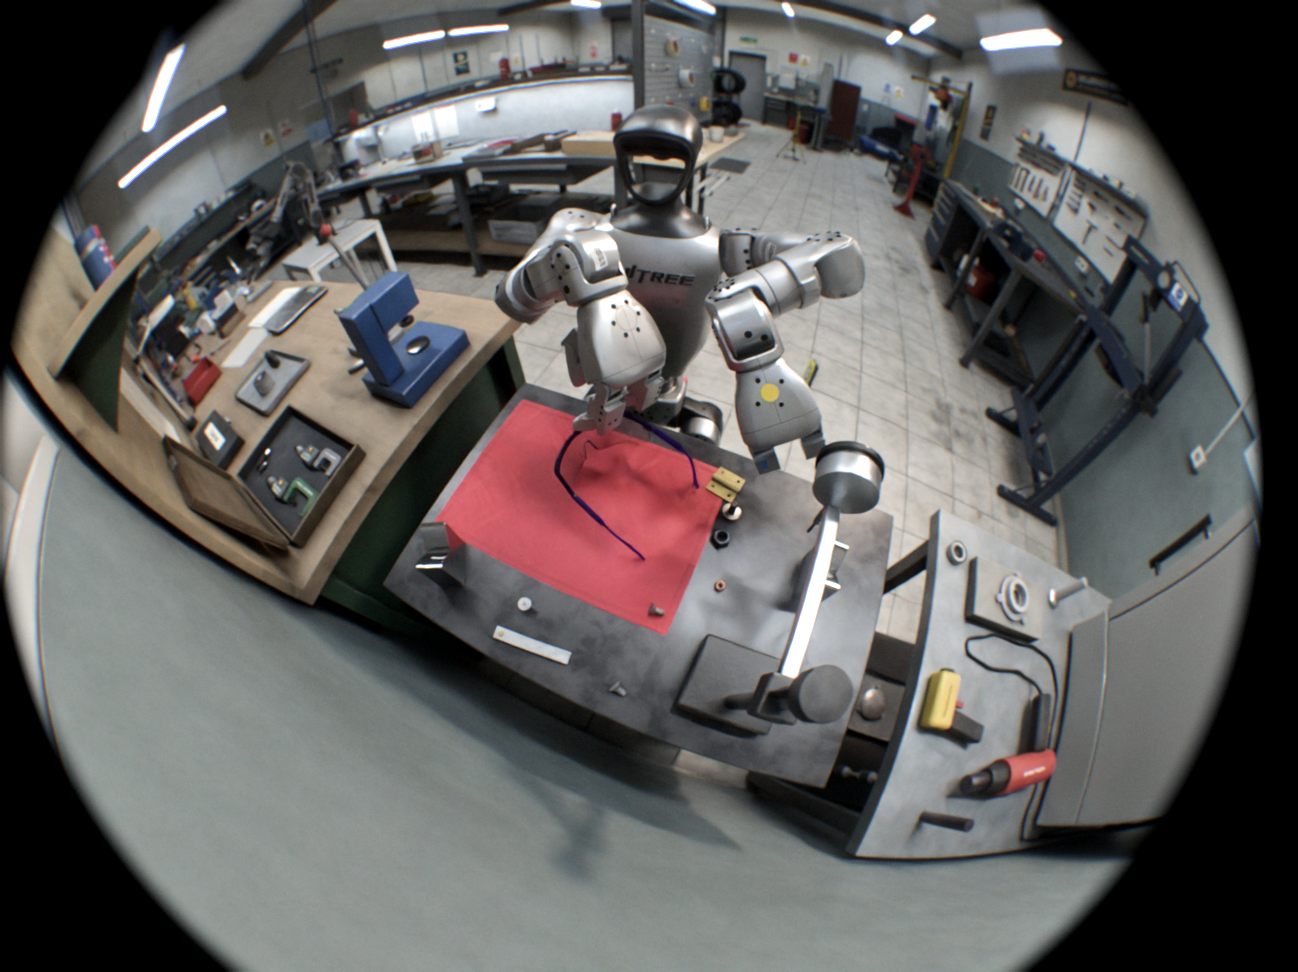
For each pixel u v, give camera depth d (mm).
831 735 380
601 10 4846
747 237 486
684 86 1337
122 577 110
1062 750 305
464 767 338
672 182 1869
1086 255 1016
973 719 403
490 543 519
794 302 375
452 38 3659
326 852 92
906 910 158
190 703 103
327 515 542
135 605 109
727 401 1819
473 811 244
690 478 564
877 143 5616
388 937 59
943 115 3259
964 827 252
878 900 197
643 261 541
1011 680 444
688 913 176
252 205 2904
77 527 72
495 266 2543
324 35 1649
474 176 4068
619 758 868
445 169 1717
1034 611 477
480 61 4622
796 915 181
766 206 3170
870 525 520
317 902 55
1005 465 1623
